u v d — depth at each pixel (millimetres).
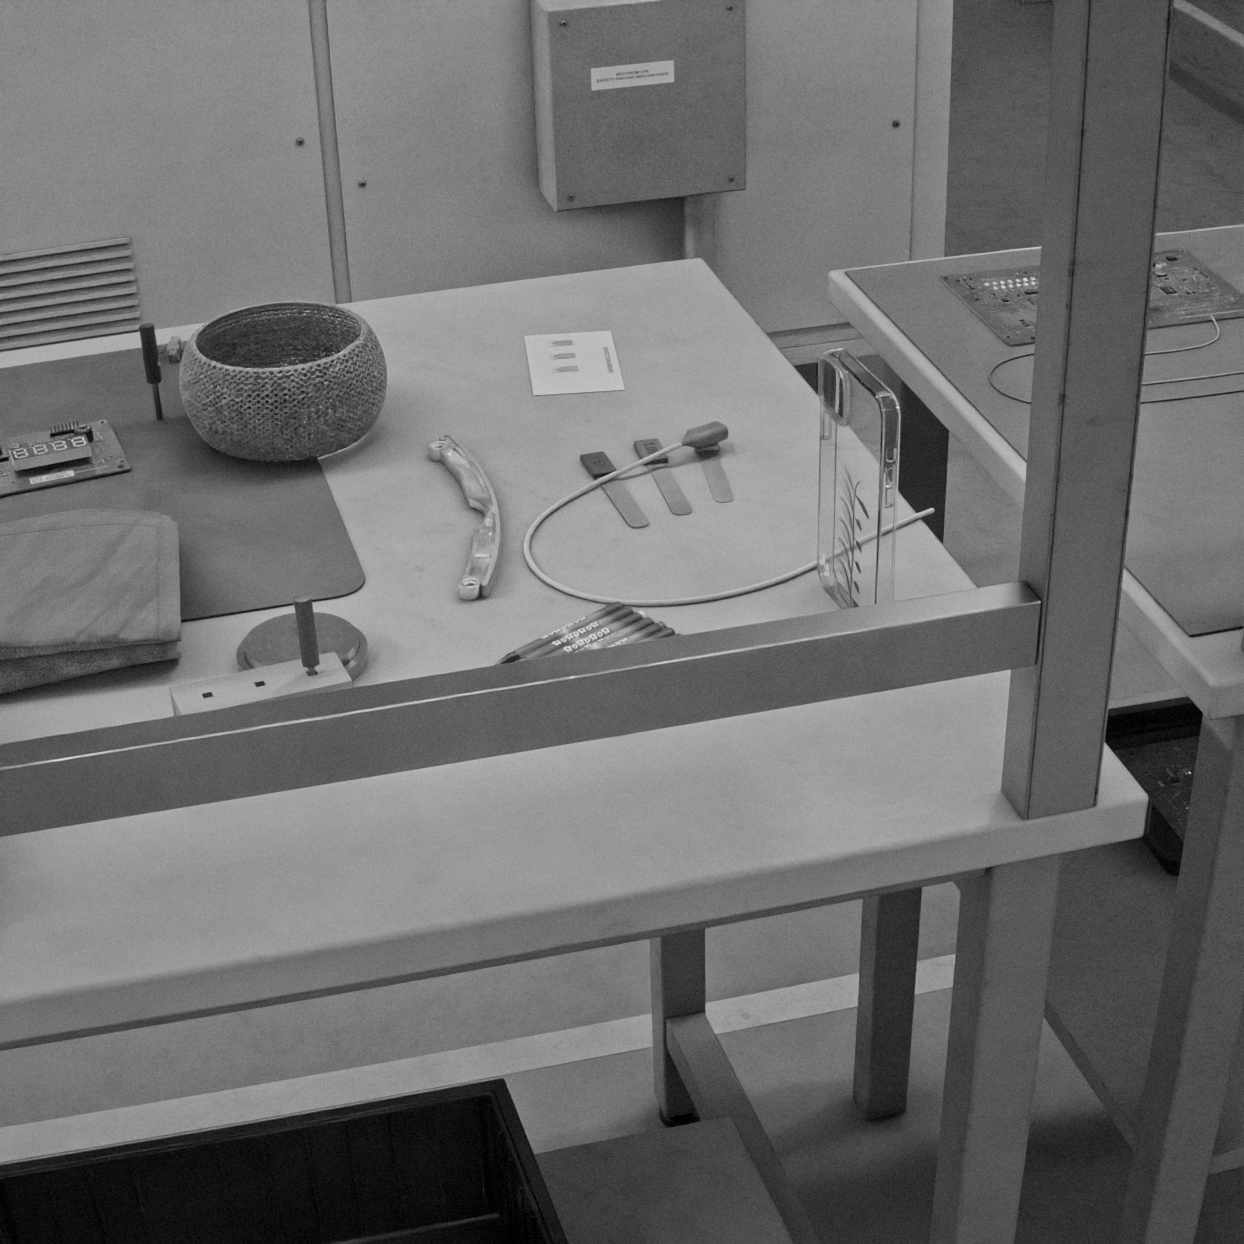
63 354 1710
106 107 2788
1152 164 1007
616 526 1473
